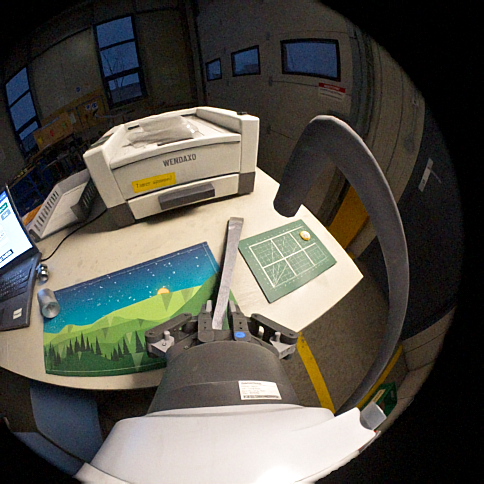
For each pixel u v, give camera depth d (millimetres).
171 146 270
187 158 297
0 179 2293
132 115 3263
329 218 1189
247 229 333
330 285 227
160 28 1461
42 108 1893
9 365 117
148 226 369
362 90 314
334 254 265
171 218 378
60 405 238
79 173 571
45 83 1392
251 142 299
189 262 292
